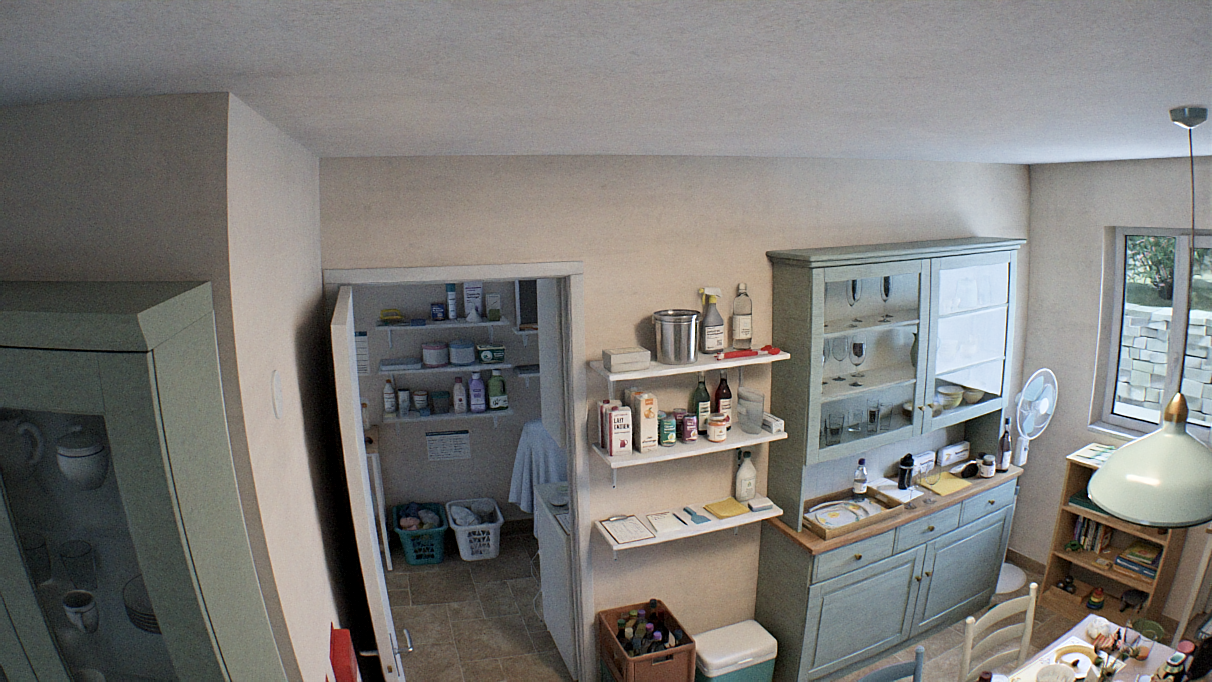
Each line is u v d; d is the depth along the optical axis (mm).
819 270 2678
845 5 610
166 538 606
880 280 3149
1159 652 1372
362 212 2414
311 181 2111
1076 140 1926
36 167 810
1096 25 584
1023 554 3371
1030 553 3324
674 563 2832
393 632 2200
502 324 4337
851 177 3105
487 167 2565
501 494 4571
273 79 875
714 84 1080
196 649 606
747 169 2920
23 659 500
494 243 2576
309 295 1956
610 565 2733
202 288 859
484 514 4326
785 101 1266
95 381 585
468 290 4472
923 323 2878
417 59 826
